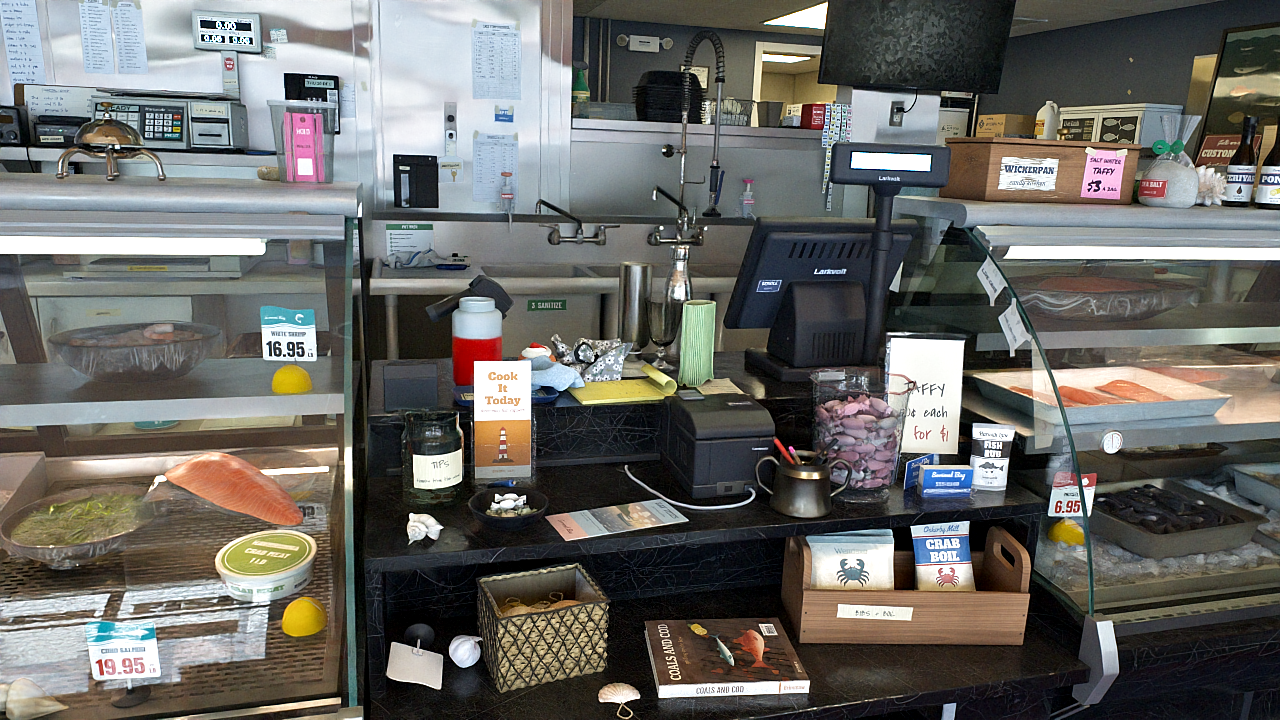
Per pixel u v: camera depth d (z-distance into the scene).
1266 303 2.349
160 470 1.896
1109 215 1.841
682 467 1.528
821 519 1.430
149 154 1.479
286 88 3.397
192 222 1.349
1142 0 5.700
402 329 3.764
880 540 1.548
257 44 3.304
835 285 1.856
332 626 1.390
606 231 3.840
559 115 3.726
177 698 1.215
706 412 1.492
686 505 1.454
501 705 1.299
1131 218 1.856
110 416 1.450
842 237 1.788
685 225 3.765
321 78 3.427
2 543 1.573
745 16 6.951
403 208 3.650
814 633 1.489
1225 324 1.994
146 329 1.593
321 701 1.230
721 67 3.453
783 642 1.458
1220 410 1.877
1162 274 4.213
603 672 1.391
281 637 1.495
